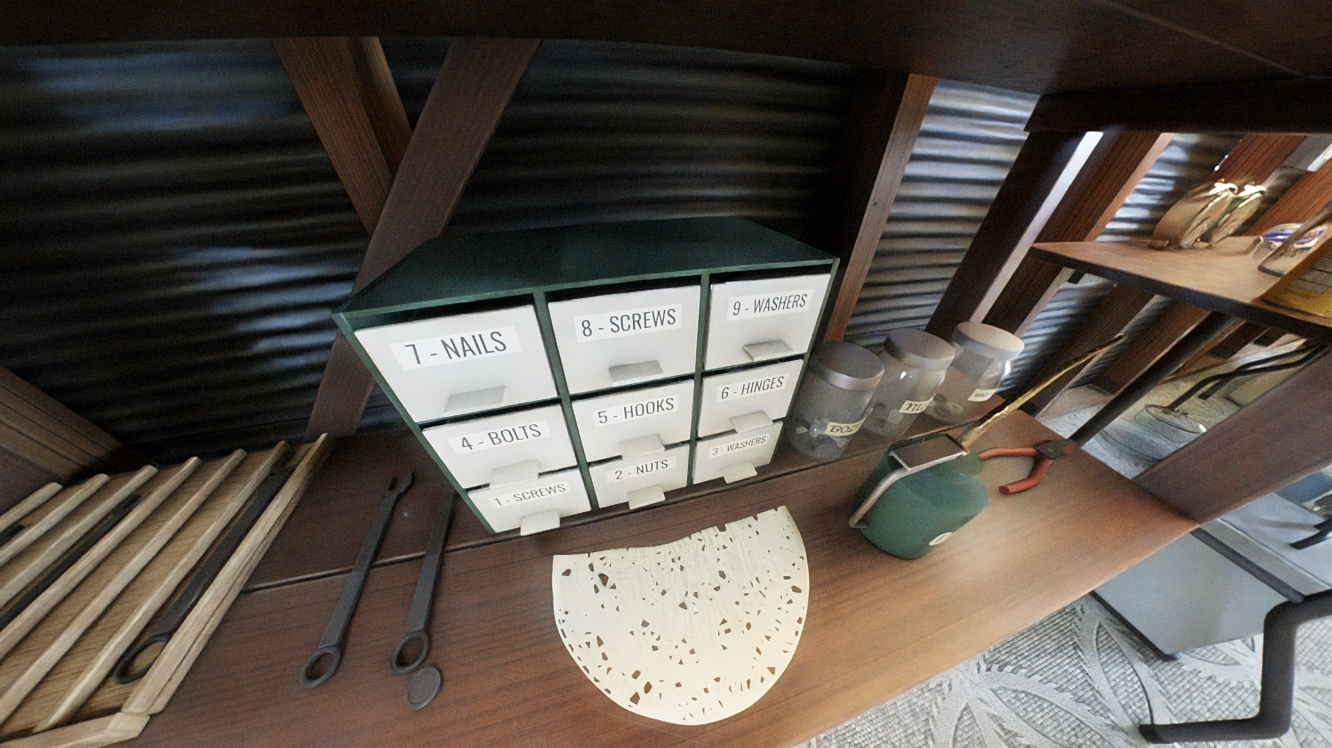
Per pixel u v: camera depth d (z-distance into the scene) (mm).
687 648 226
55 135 241
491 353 185
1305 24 137
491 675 213
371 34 199
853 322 667
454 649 224
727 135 399
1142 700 542
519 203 385
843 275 476
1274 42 159
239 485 322
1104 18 156
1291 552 450
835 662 220
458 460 227
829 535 299
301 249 347
